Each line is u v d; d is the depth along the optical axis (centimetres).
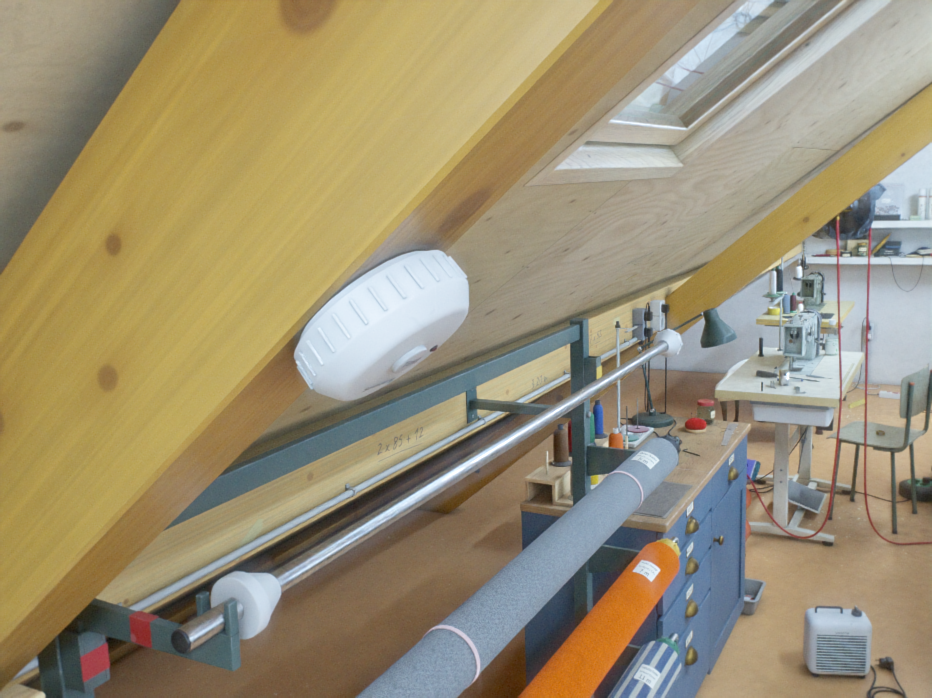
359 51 45.3
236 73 49.1
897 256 731.8
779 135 243.4
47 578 65.4
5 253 66.5
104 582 75.7
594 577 272.0
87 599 77.2
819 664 329.0
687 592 287.1
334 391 51.2
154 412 57.0
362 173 46.5
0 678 82.7
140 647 371.7
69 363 60.0
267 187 49.5
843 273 766.2
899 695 318.4
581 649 180.7
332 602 405.2
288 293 50.2
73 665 100.8
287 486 190.1
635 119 162.9
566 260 217.2
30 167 59.1
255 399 57.3
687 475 298.7
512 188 132.6
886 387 755.2
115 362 57.8
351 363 49.1
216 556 172.7
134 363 57.0
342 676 344.1
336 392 51.3
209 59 49.8
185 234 53.0
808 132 273.1
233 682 342.8
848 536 456.0
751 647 354.0
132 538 68.5
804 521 477.3
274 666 353.1
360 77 45.5
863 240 740.1
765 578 412.9
